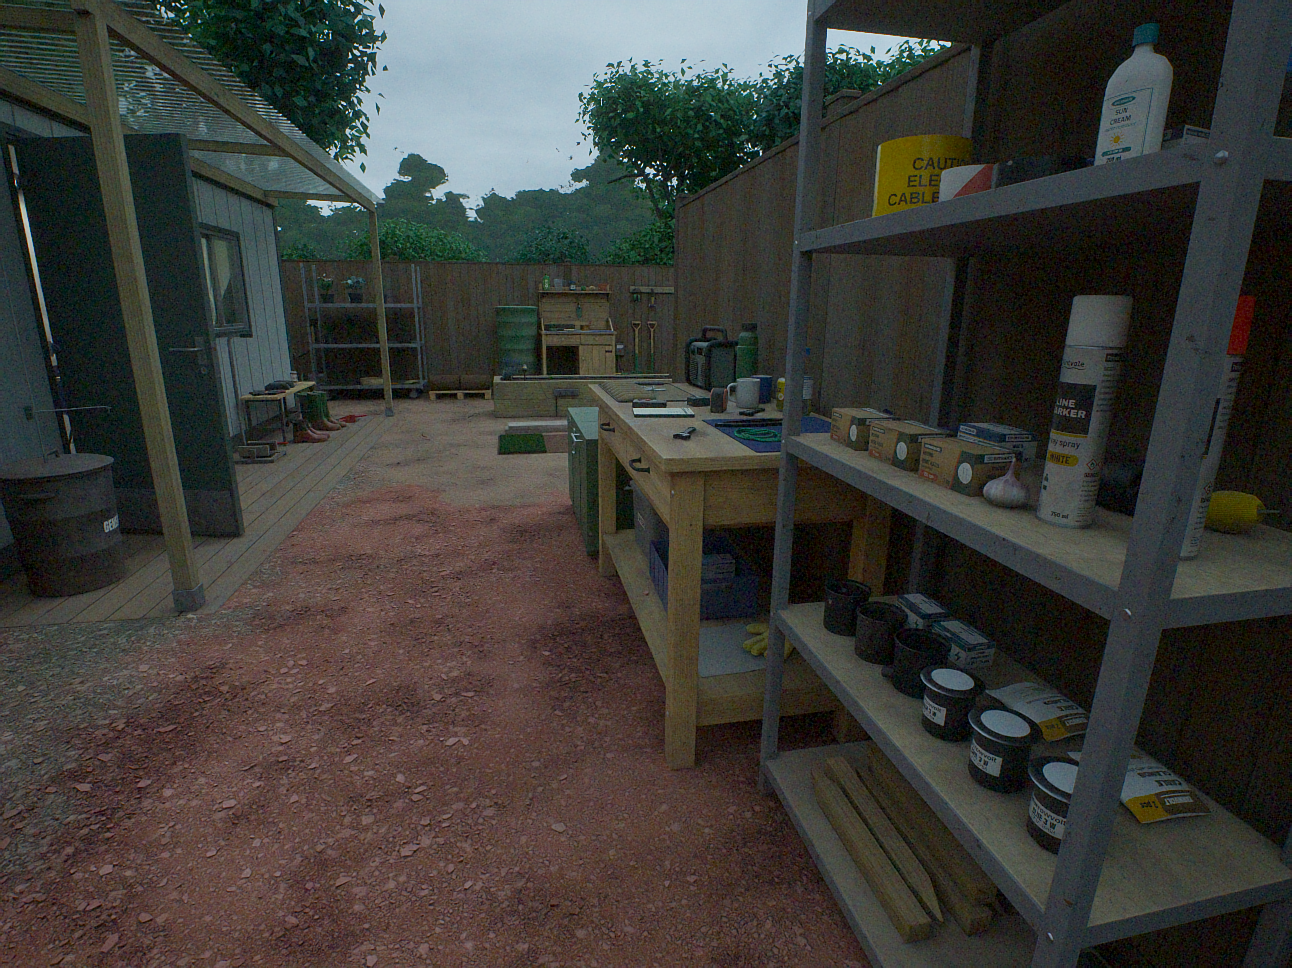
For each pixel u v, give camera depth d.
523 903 1.390
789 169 2.372
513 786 1.734
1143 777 0.950
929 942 1.184
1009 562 0.809
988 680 1.270
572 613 2.725
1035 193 0.741
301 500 4.237
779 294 2.509
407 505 4.163
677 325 4.035
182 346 3.290
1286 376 0.865
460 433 6.506
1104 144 0.756
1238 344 0.680
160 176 3.079
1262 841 0.874
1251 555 0.760
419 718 2.019
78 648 2.390
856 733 1.888
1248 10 0.511
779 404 2.213
